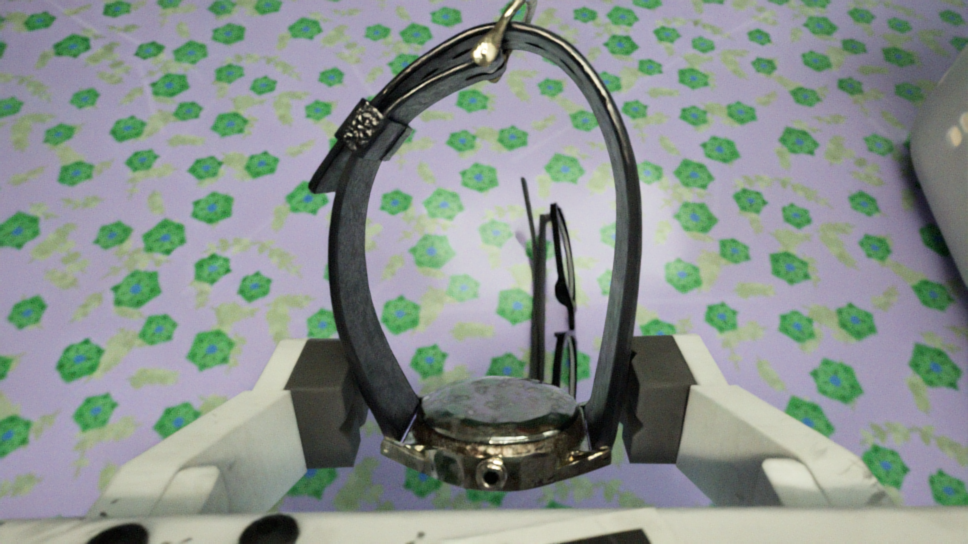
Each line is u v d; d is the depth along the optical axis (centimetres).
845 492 7.3
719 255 31.5
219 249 30.7
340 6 41.7
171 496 7.3
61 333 28.0
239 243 30.9
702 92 38.1
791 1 43.5
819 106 37.7
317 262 30.5
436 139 35.3
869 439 26.5
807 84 38.8
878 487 7.4
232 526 6.1
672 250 31.5
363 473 25.0
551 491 24.9
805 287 30.6
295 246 31.0
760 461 8.5
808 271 31.1
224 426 8.5
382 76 38.0
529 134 35.7
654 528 6.0
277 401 9.1
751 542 5.8
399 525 6.1
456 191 33.2
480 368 27.7
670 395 9.5
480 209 32.6
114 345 27.7
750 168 34.8
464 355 28.0
